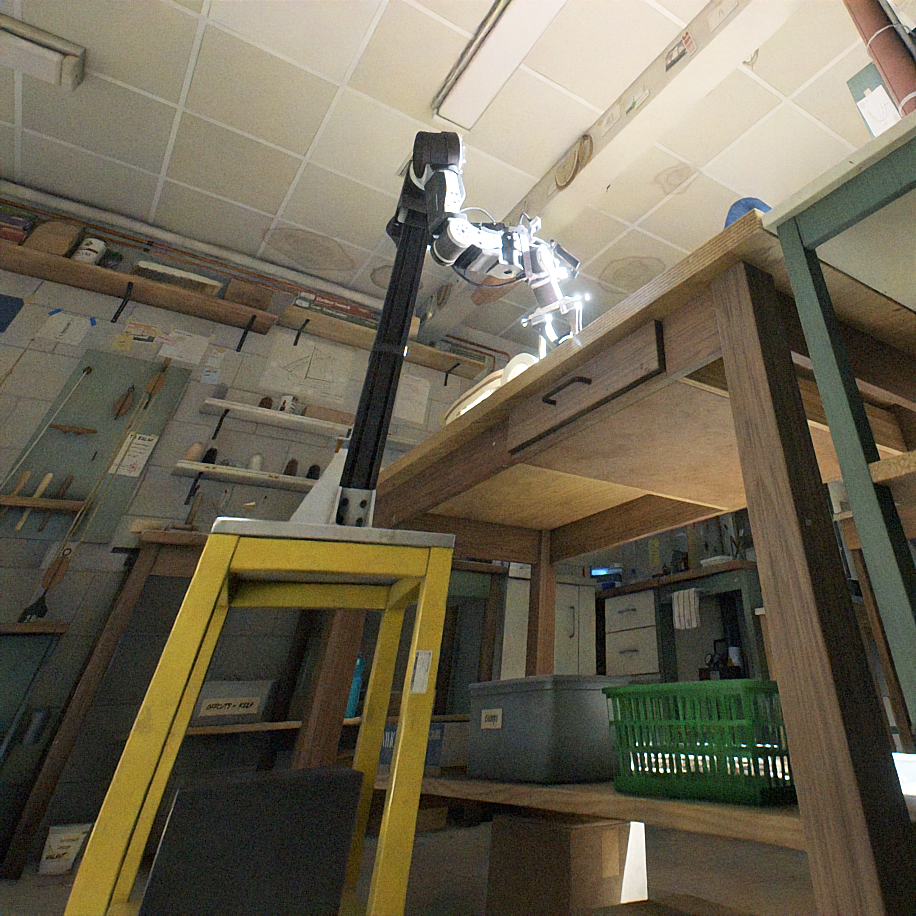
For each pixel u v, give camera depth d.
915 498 0.613
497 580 3.102
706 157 3.122
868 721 0.558
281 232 3.559
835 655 0.574
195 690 0.879
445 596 0.797
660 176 3.228
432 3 2.431
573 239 3.644
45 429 2.728
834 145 3.069
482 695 1.145
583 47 2.601
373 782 0.900
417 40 2.563
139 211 3.394
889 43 1.621
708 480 1.330
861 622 2.272
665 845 2.091
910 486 0.581
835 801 0.523
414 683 0.733
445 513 1.920
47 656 2.170
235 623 2.816
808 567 0.614
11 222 2.904
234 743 2.631
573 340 1.101
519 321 4.392
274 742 2.590
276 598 0.971
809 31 2.553
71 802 2.315
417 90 2.766
